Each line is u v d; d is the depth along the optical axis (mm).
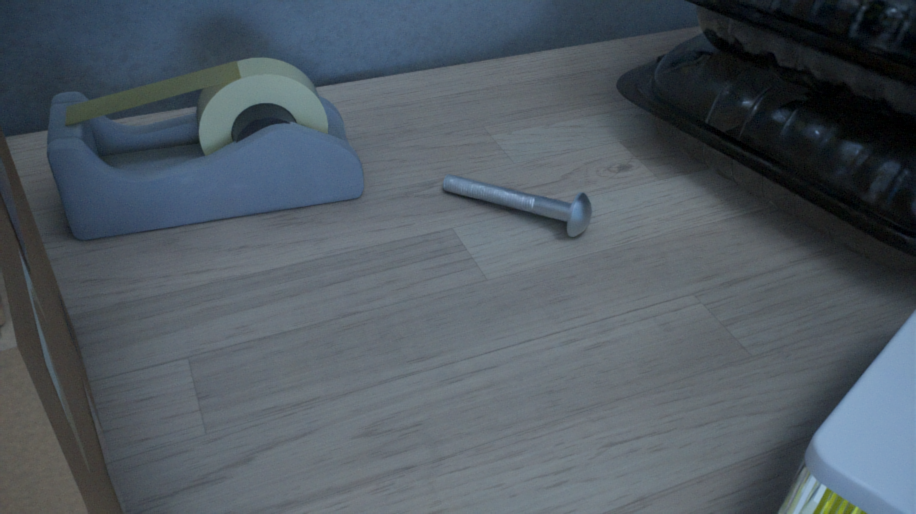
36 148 481
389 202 453
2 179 211
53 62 495
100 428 306
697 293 404
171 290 391
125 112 531
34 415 137
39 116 511
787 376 363
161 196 413
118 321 374
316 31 550
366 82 559
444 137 508
